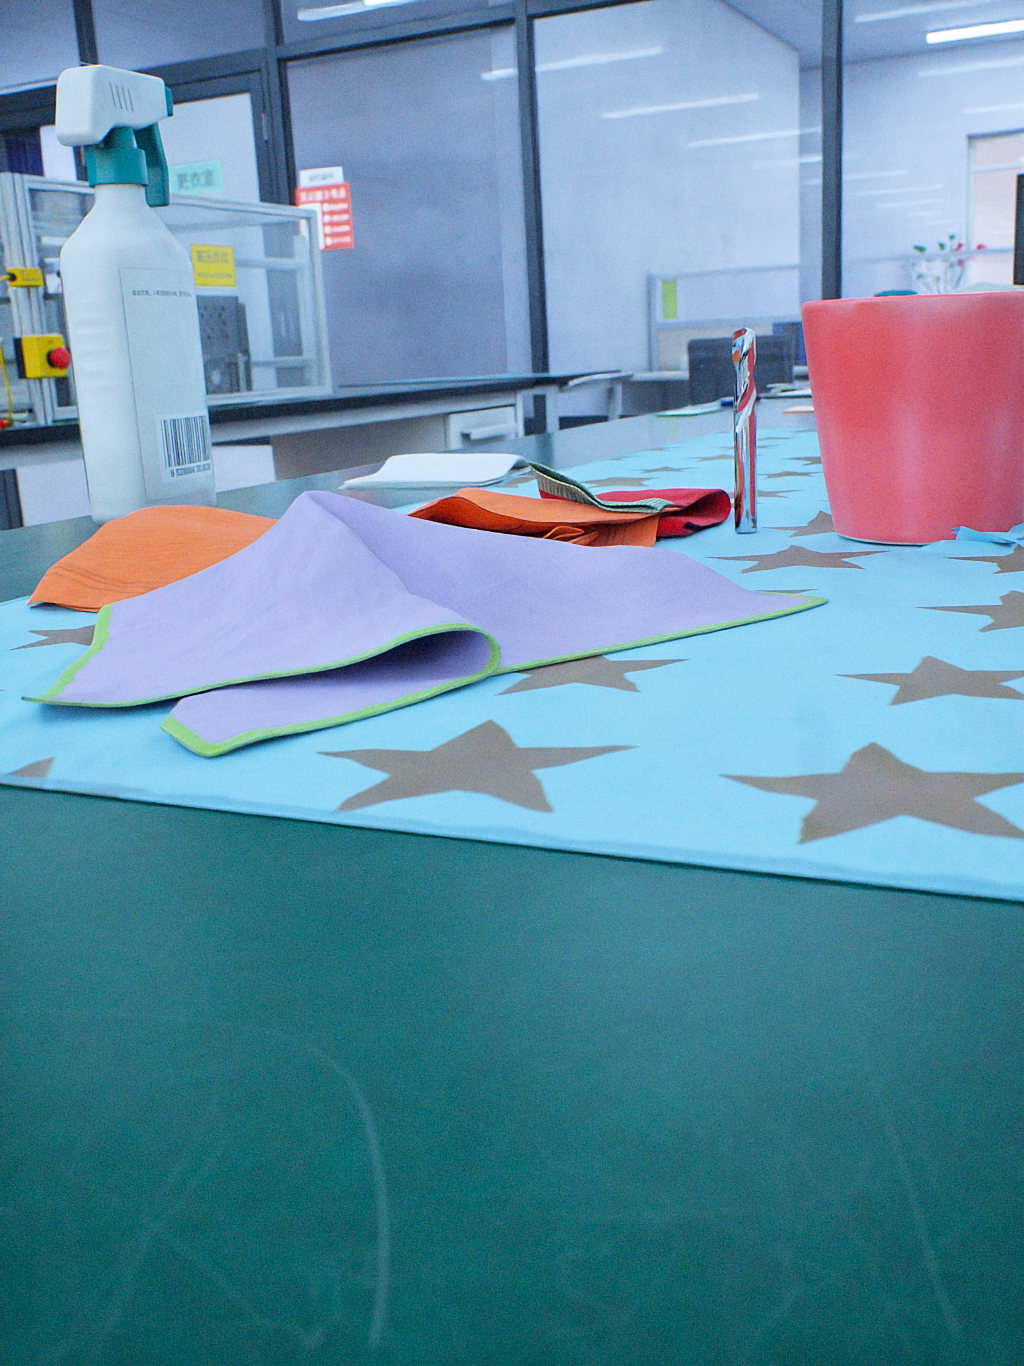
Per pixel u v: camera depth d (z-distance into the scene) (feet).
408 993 0.619
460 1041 0.573
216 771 0.966
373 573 1.313
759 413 5.234
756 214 27.193
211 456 2.691
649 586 1.443
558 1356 0.391
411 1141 0.502
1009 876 0.707
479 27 17.378
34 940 0.699
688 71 23.210
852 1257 0.426
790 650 1.243
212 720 1.042
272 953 0.669
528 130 17.342
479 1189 0.471
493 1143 0.498
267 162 19.095
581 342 19.898
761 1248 0.433
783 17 26.024
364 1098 0.533
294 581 1.343
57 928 0.713
